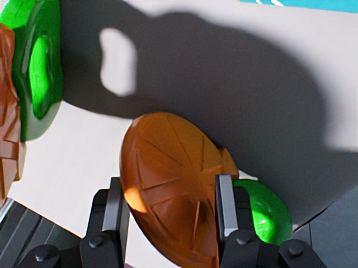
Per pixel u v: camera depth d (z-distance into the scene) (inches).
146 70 10.65
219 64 10.26
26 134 9.53
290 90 10.32
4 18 8.83
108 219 8.51
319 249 65.01
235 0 9.42
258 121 10.90
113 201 8.88
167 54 10.34
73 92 11.33
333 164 11.21
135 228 13.62
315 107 10.45
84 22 10.25
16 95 8.84
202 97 10.80
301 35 9.59
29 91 9.25
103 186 12.90
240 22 9.65
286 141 11.08
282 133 10.97
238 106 10.77
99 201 9.13
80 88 11.23
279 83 10.27
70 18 10.25
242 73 10.29
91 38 10.44
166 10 9.78
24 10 8.93
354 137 10.71
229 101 10.73
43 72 10.15
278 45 9.79
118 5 9.90
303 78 10.11
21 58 8.69
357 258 64.74
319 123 10.66
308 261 7.65
